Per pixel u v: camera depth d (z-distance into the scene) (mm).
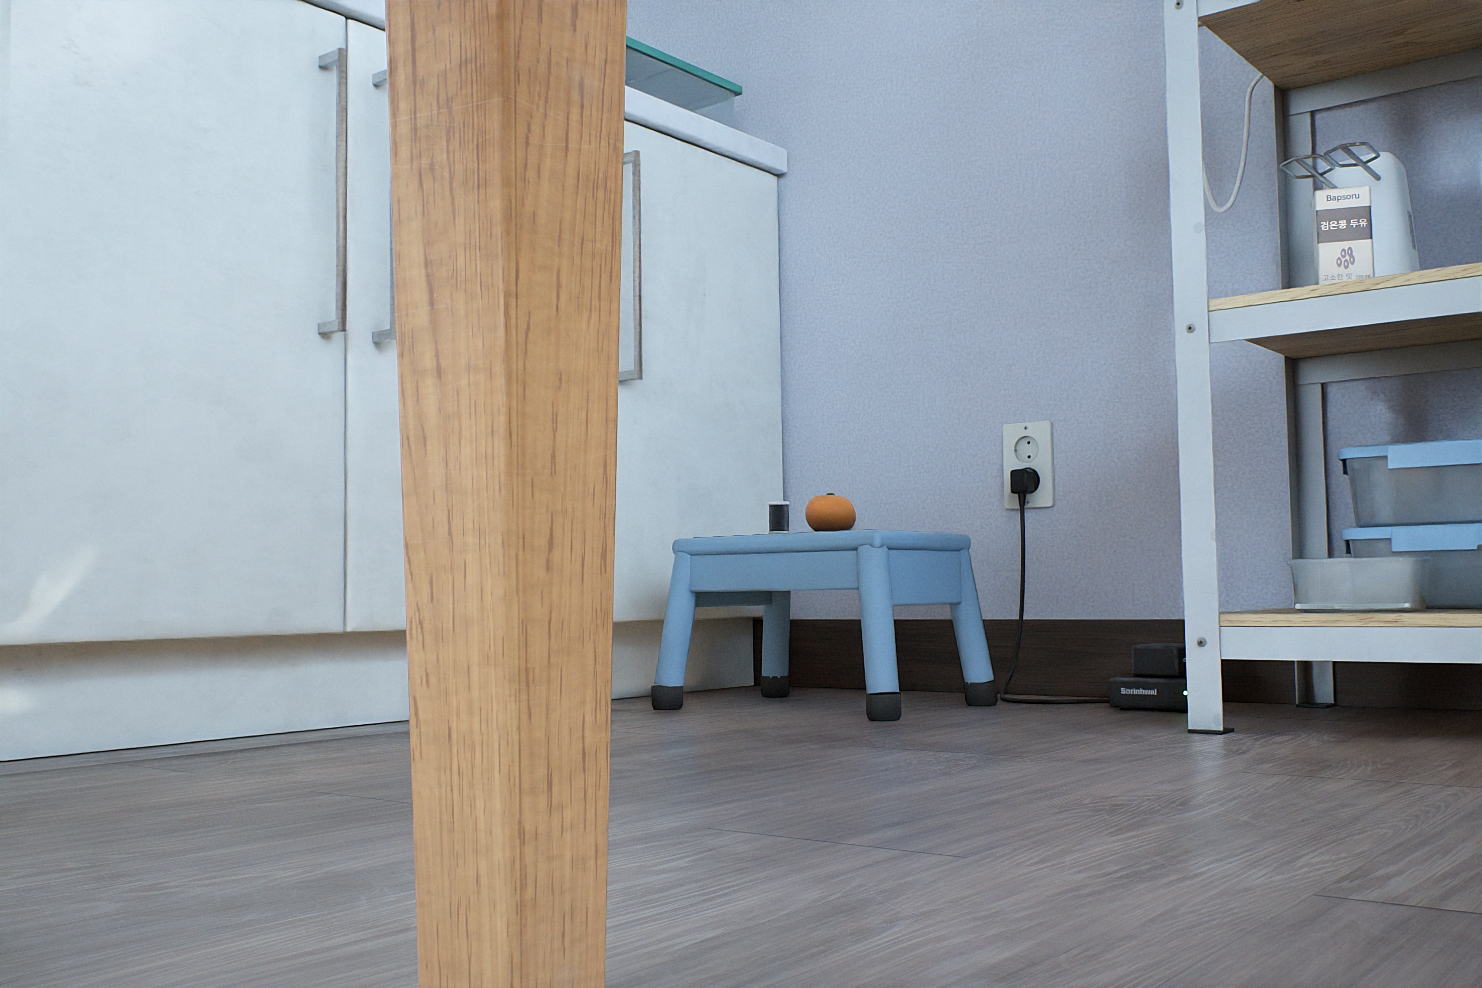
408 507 435
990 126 2079
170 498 1433
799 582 1746
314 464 1569
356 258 1629
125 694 1459
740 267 2197
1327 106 1776
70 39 1375
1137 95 1944
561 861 425
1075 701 1844
